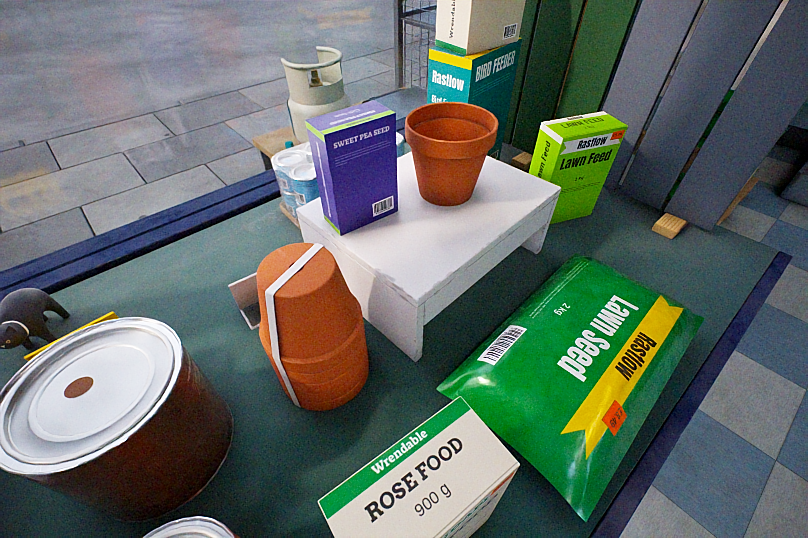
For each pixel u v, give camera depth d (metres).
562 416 0.419
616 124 0.668
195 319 0.615
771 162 2.084
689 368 0.546
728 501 0.958
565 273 0.576
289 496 0.436
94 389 0.365
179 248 0.736
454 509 0.278
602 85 0.745
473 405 0.462
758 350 1.261
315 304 0.389
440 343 0.578
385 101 1.548
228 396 0.522
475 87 0.723
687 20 0.610
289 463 0.461
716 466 1.014
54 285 0.662
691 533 0.912
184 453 0.393
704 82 0.630
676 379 0.534
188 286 0.666
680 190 0.730
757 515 0.938
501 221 0.561
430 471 0.296
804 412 1.116
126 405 0.354
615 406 0.420
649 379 0.452
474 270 0.536
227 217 0.808
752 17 0.557
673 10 0.617
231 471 0.455
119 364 0.384
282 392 0.525
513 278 0.672
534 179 0.640
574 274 0.566
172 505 0.419
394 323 0.537
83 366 0.383
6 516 0.428
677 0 0.608
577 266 0.585
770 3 0.539
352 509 0.278
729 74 0.603
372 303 0.558
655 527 0.920
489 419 0.451
